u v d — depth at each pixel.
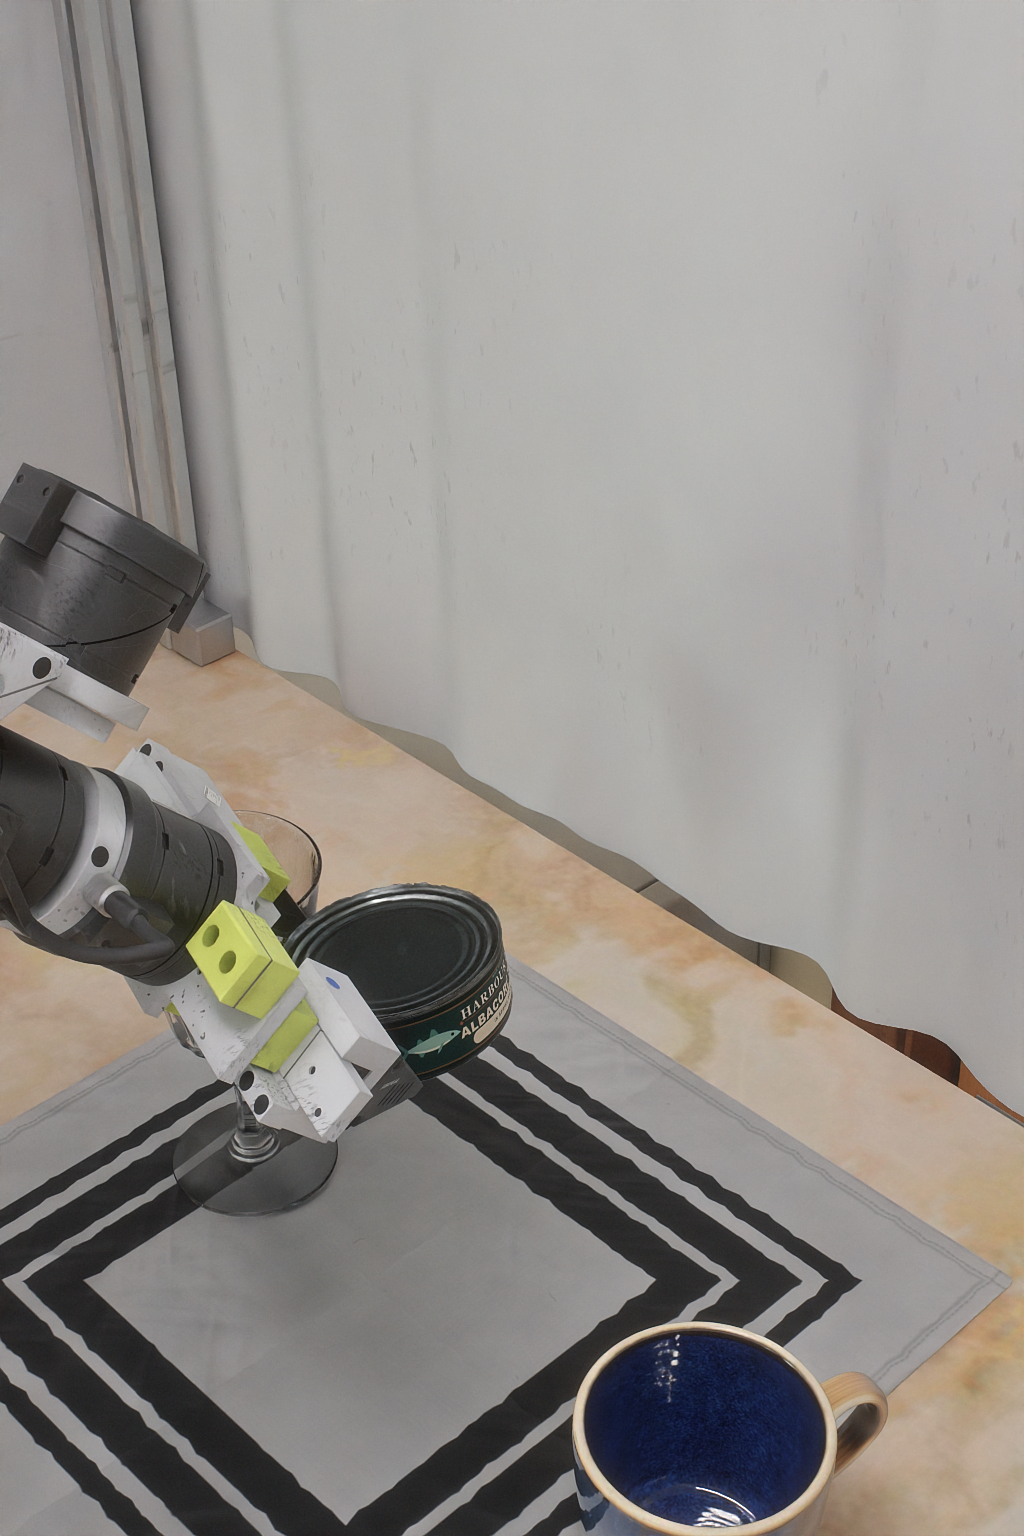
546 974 1.083
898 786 0.970
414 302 1.102
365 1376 0.880
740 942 1.730
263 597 1.299
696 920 1.675
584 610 1.094
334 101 1.066
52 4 1.149
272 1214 0.954
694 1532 0.717
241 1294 0.917
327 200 1.100
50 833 0.681
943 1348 0.884
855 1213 0.945
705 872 1.105
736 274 0.919
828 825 1.037
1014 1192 0.954
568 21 0.937
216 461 1.303
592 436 1.036
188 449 1.311
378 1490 0.835
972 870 0.972
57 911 0.695
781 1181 0.962
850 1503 0.825
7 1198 0.967
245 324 1.199
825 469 0.942
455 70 0.997
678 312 0.959
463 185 1.026
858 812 0.997
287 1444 0.854
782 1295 0.909
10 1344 0.899
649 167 0.937
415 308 1.103
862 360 0.902
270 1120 0.708
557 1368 0.881
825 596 0.976
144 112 1.199
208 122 1.145
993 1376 0.872
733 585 0.999
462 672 1.191
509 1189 0.963
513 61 0.970
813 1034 1.041
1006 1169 0.965
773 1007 1.058
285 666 1.321
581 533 1.071
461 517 1.133
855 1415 0.802
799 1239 0.934
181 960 0.732
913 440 0.882
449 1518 0.824
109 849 0.698
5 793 0.669
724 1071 1.022
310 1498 0.833
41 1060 1.042
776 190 0.885
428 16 0.996
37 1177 0.977
